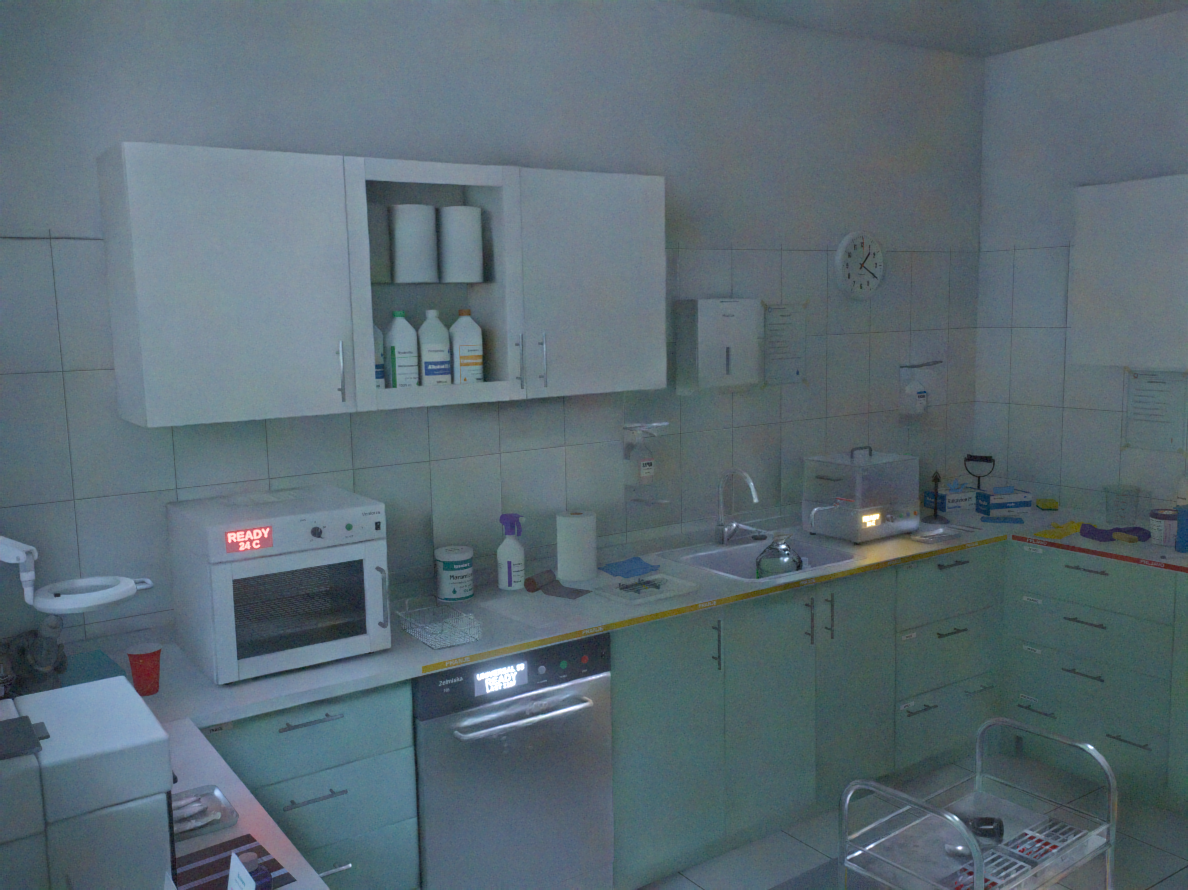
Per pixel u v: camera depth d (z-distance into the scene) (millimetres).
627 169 3615
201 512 2627
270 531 2539
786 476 4173
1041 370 4504
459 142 3257
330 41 3006
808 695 3542
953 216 4591
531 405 3485
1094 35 4200
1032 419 4560
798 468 4206
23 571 2024
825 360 4232
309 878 1682
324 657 2645
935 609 3874
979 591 4011
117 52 2708
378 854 2702
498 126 3326
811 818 3697
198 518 2551
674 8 3660
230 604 2501
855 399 4351
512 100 3345
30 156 2622
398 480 3245
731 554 3855
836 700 3622
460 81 3240
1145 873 3326
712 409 3925
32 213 2636
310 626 2861
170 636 2894
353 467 3159
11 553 2024
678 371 3796
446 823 2768
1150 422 4142
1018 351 4585
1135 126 4099
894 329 4442
